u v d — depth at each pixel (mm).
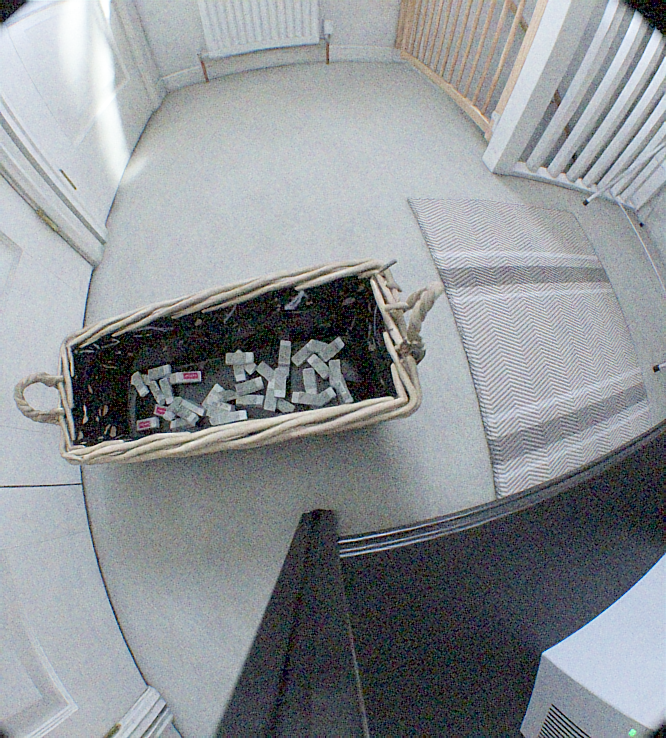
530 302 546
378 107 725
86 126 414
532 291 553
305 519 394
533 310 542
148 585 419
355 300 408
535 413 492
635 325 551
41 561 272
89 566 385
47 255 393
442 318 539
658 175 449
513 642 201
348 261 362
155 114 763
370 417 332
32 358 364
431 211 594
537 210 616
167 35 516
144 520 450
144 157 678
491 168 642
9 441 284
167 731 270
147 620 398
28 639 155
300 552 253
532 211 613
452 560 230
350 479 474
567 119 405
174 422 457
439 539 235
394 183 623
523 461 470
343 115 705
